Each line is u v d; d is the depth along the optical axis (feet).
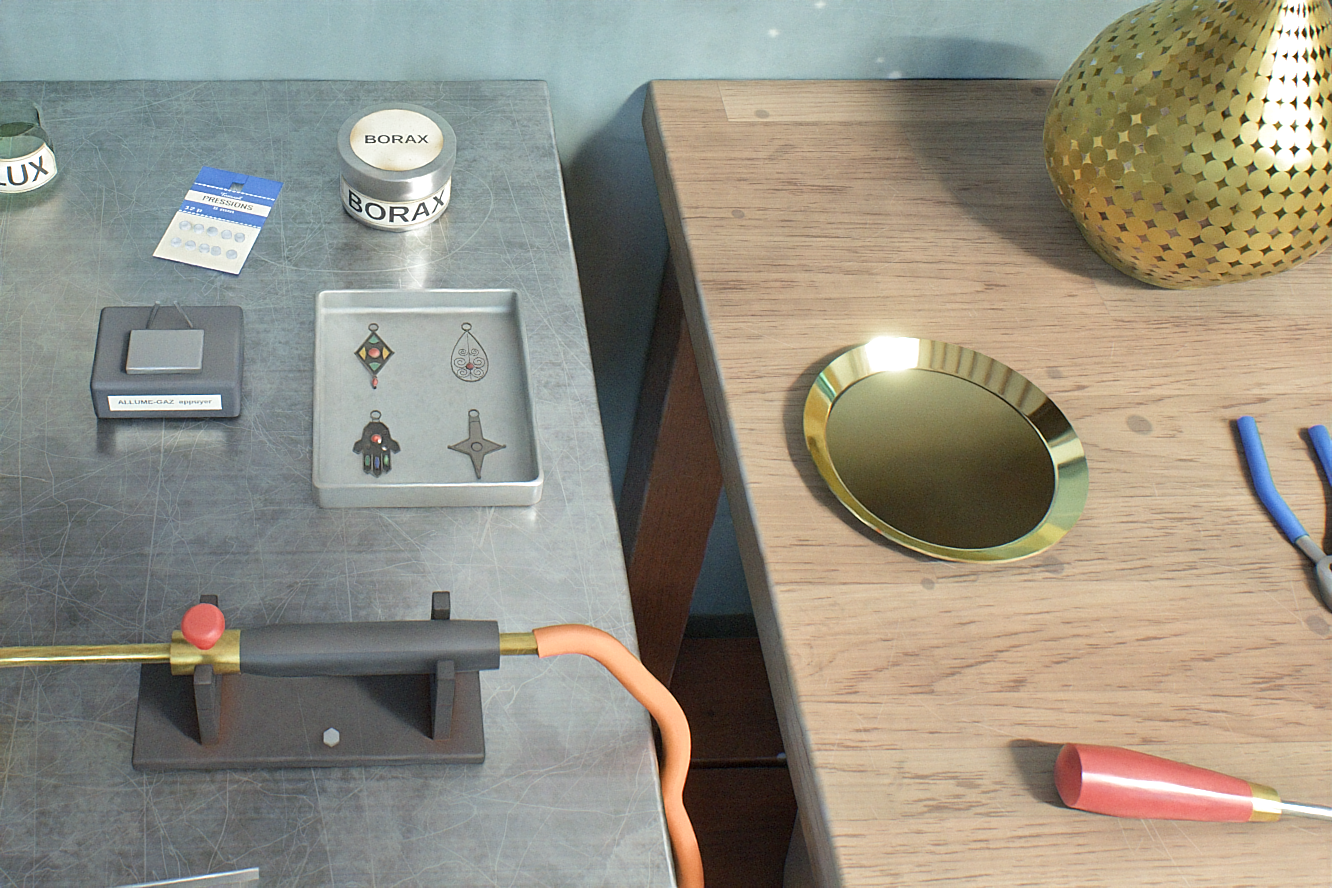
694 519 4.179
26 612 2.478
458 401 2.804
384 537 2.600
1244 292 3.076
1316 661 2.469
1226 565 2.599
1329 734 2.376
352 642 2.229
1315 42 2.726
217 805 2.251
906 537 2.615
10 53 3.438
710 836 4.462
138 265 3.057
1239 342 2.976
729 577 4.947
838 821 2.256
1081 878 2.203
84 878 2.169
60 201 3.188
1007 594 2.547
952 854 2.224
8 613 2.476
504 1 3.386
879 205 3.239
